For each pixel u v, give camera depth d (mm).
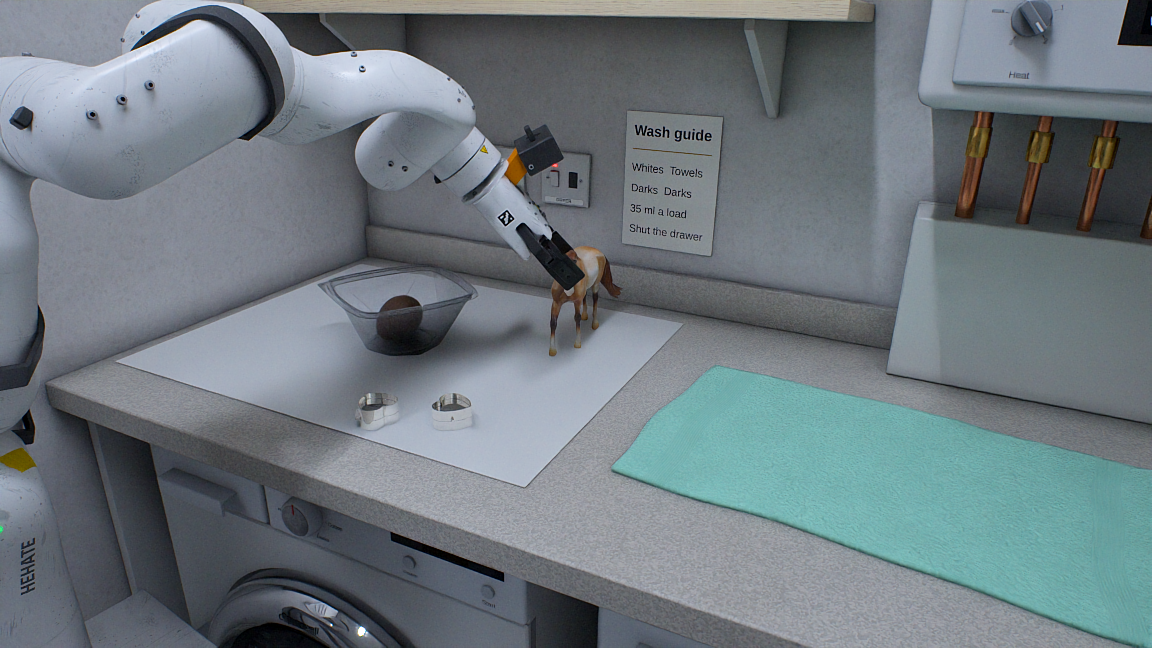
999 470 793
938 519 713
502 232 918
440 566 847
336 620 921
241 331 1118
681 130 1137
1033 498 746
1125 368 887
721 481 766
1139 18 629
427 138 786
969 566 648
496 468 790
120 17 963
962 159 987
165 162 517
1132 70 643
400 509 729
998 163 970
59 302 960
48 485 988
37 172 500
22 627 571
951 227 922
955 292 944
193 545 1078
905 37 970
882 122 1015
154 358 1026
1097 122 908
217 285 1176
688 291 1202
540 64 1205
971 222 914
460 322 1163
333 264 1400
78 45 923
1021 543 680
